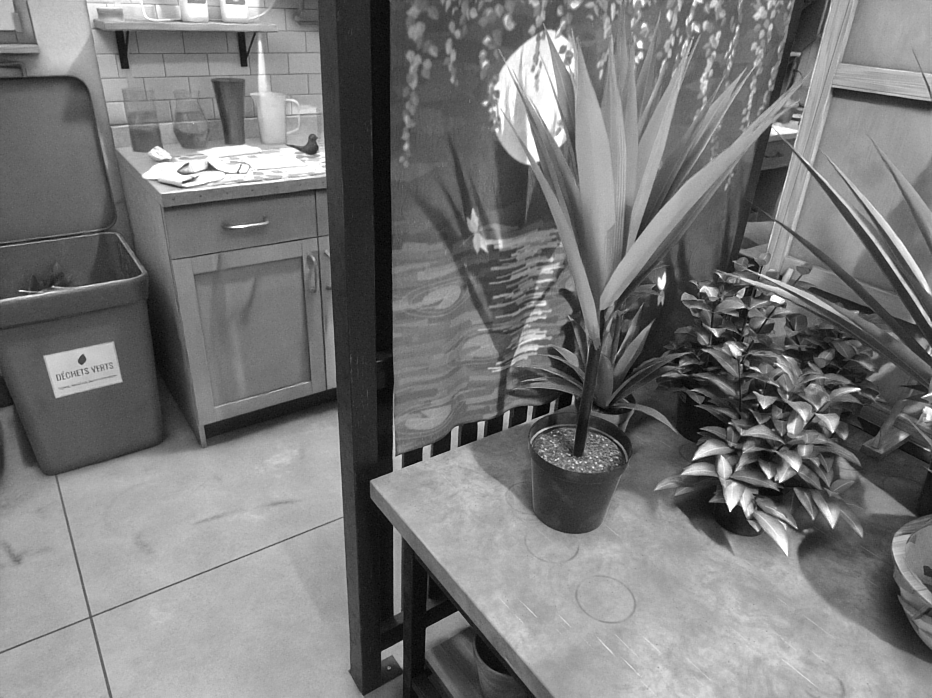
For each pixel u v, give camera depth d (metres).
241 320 2.157
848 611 0.988
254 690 1.514
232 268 2.066
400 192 0.992
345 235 0.986
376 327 1.147
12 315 1.825
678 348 1.380
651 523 1.137
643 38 1.129
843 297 1.428
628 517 1.148
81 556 1.836
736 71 1.307
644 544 1.092
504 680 1.251
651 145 0.795
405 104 0.933
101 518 1.969
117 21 2.020
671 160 0.900
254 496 2.088
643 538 1.104
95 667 1.542
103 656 1.569
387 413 1.247
